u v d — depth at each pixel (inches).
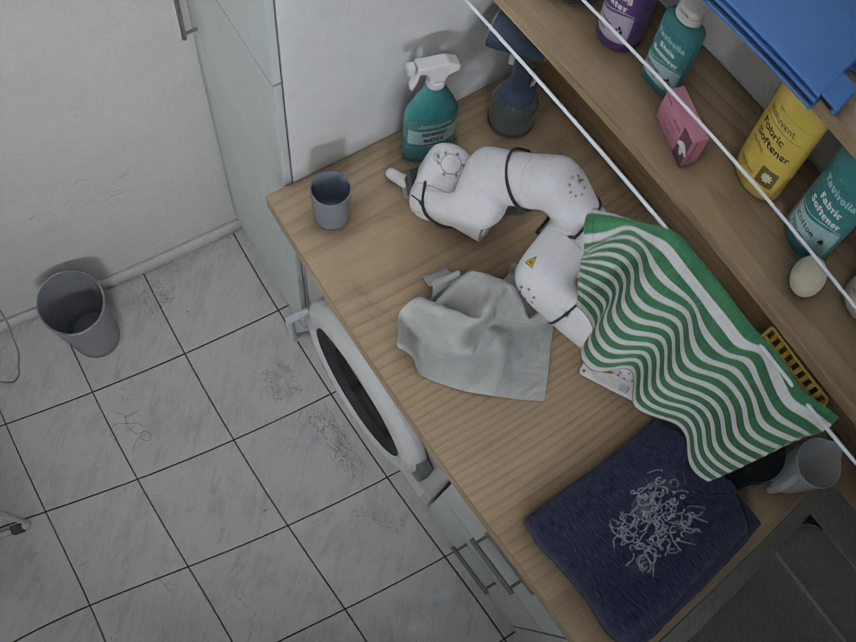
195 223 89.33
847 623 38.58
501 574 51.36
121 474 72.92
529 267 40.81
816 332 33.25
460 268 54.05
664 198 55.01
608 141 59.43
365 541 68.21
